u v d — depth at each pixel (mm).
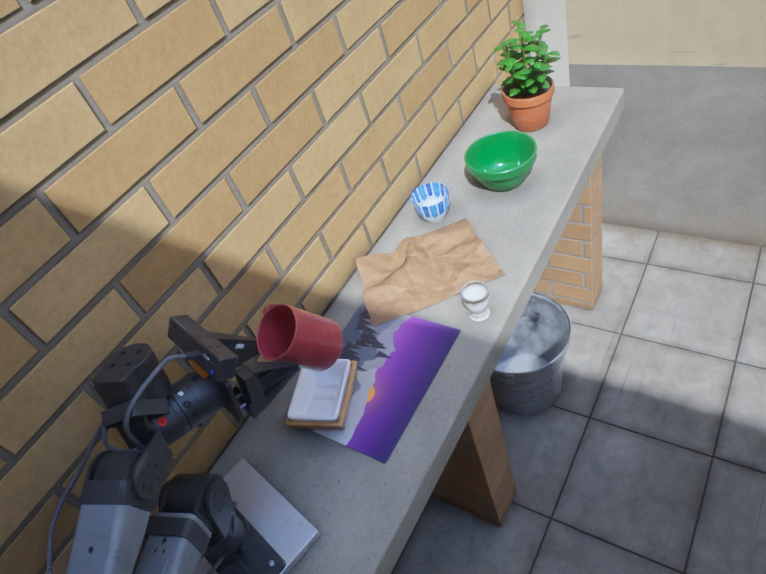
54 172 645
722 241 1813
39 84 608
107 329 738
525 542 1369
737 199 1686
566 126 1315
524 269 1052
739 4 1323
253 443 955
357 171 1118
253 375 711
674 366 1570
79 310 701
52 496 722
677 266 1797
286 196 966
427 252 1152
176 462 888
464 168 1313
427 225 1212
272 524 828
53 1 605
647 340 1653
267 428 968
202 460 930
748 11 1324
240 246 902
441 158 1365
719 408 1456
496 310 1005
